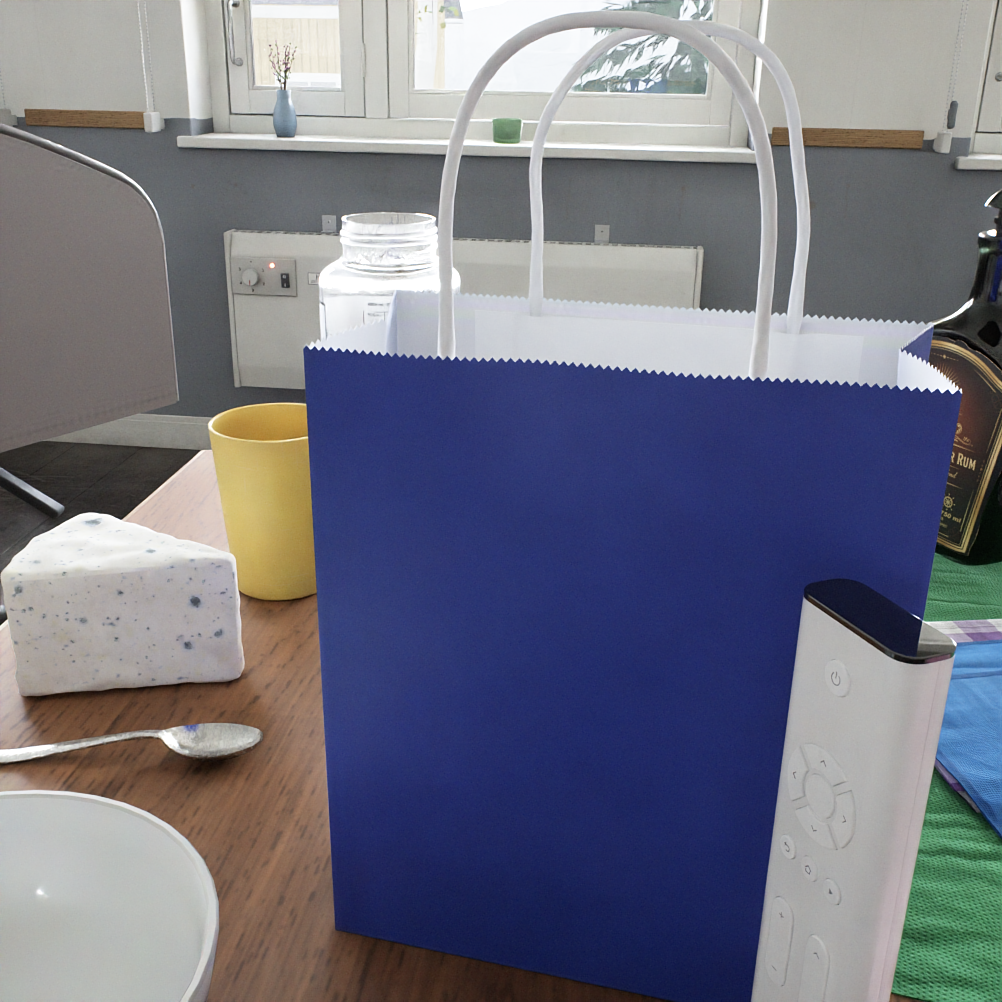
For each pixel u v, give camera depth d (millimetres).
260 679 568
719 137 2827
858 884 265
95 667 544
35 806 377
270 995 378
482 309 390
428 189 2816
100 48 2790
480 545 327
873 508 298
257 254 2836
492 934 386
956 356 680
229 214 2904
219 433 648
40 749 499
